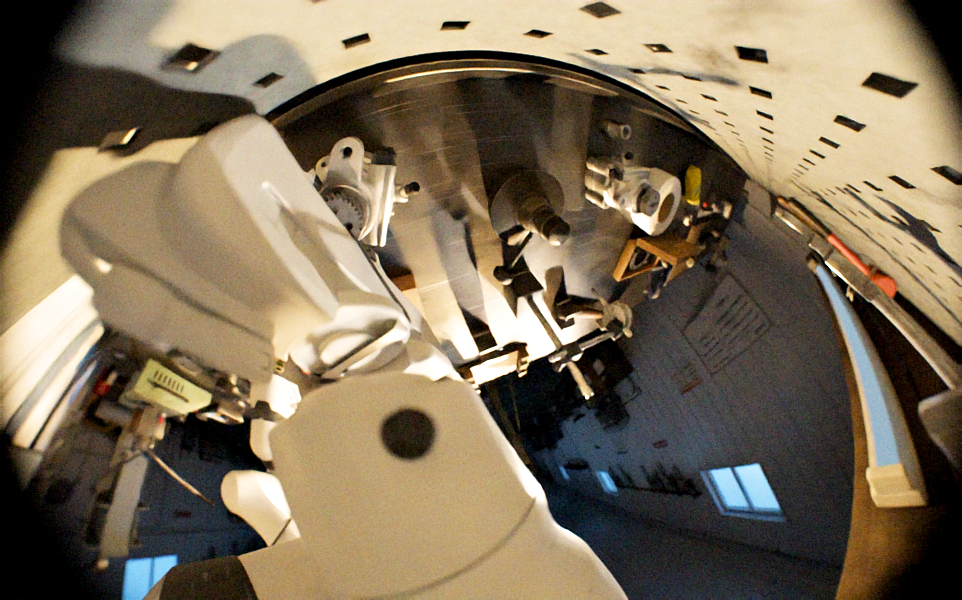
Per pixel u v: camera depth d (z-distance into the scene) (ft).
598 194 0.917
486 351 1.382
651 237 1.401
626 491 10.993
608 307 1.130
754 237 2.573
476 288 1.217
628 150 0.875
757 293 2.818
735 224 3.165
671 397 7.228
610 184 0.802
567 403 16.809
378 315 0.250
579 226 1.177
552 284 1.467
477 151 0.701
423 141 0.600
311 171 0.278
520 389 13.826
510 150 0.738
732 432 3.288
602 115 0.689
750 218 2.553
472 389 0.222
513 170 0.809
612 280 1.809
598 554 6.444
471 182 0.789
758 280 2.726
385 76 0.278
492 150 0.716
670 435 7.087
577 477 23.269
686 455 5.619
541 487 40.222
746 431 2.631
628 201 0.748
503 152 0.736
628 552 4.965
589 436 17.386
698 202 1.257
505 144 0.712
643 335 9.081
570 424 21.787
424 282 1.049
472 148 0.685
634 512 9.362
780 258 1.828
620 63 0.174
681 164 1.066
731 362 3.950
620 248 1.508
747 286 3.184
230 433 5.649
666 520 5.416
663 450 7.466
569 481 27.664
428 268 1.002
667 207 1.171
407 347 0.353
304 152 0.413
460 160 0.706
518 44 0.178
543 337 2.004
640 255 1.671
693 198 1.227
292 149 0.377
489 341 1.416
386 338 0.276
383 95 0.415
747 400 2.956
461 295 1.211
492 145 0.700
